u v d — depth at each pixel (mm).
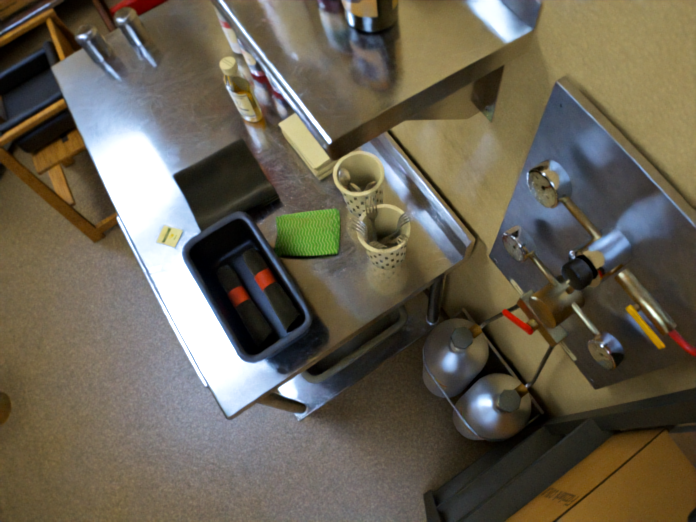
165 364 1903
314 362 1065
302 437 1821
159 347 1925
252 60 1225
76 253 2054
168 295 1087
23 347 1916
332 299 1087
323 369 1679
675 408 644
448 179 1037
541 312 761
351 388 1881
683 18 371
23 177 1568
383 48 521
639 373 724
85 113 1253
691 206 489
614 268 564
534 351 1209
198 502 1739
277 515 1730
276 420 1840
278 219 1137
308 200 1164
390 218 1051
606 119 493
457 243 1093
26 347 1917
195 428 1826
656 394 786
